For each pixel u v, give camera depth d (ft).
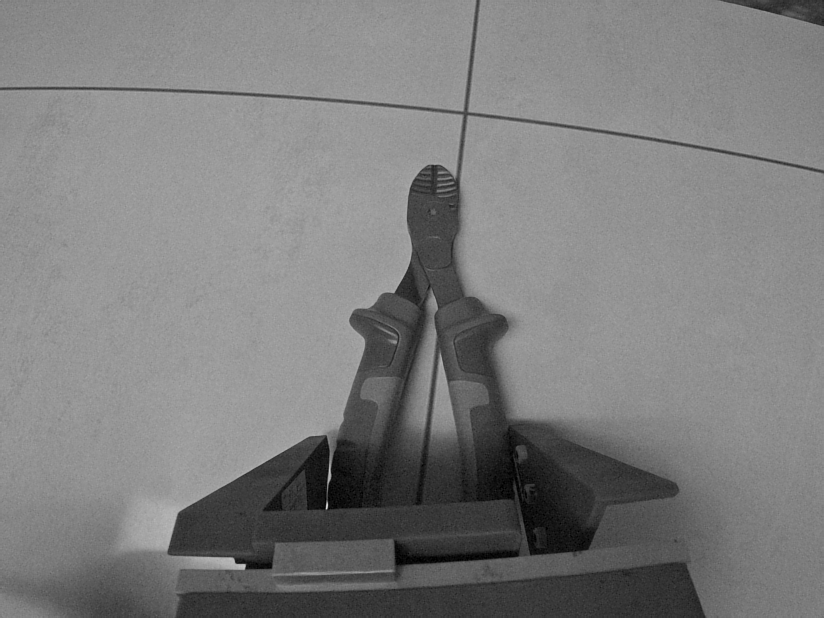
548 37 0.925
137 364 0.751
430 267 0.746
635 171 0.840
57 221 0.822
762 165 0.846
